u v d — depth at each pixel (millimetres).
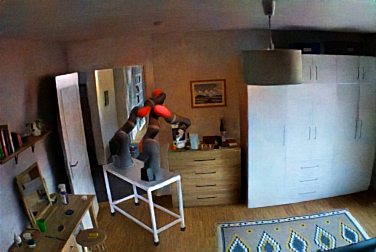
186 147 3779
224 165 3794
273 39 3889
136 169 3439
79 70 3540
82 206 2588
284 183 3705
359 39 3882
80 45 3493
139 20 2384
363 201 3518
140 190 4578
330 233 2953
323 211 3469
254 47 3914
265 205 3810
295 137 3557
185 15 2310
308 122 3514
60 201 2679
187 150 3802
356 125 3498
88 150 5667
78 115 3459
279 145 3577
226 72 3992
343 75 3376
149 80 3960
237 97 4076
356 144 3603
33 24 1744
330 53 3616
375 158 3836
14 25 1613
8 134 1874
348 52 3454
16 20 1473
